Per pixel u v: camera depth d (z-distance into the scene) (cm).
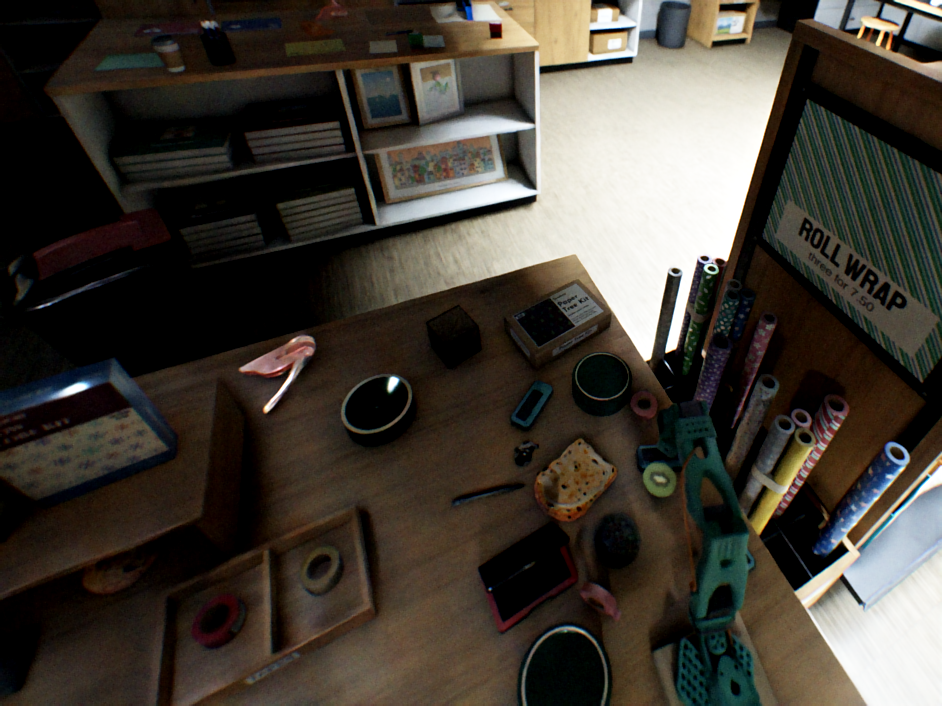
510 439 92.5
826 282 106.3
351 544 76.5
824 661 70.7
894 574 130.9
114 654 65.3
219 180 220.9
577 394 97.0
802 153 104.4
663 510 84.9
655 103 392.6
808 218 106.9
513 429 94.0
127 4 274.1
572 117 361.6
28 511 66.2
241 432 87.9
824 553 111.5
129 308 162.7
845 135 94.1
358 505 81.6
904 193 86.1
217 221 201.8
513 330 107.5
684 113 382.5
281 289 211.9
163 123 196.8
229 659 65.2
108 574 70.7
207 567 73.4
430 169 253.8
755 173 119.2
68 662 64.3
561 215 268.6
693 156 331.0
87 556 62.9
